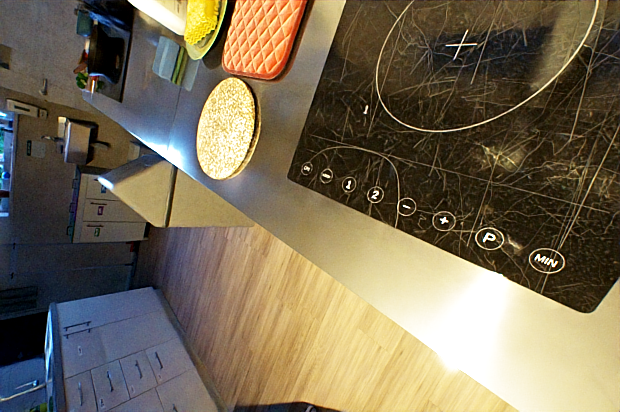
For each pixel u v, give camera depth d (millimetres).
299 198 299
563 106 151
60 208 2587
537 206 157
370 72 239
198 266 2189
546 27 158
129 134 2769
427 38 206
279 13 323
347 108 254
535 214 157
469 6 187
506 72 170
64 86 2102
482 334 176
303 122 300
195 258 2233
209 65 468
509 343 166
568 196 148
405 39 218
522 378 161
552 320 153
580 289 143
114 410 1495
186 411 1627
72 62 2084
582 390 144
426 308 201
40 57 1946
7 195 2245
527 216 160
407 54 216
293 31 307
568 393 148
